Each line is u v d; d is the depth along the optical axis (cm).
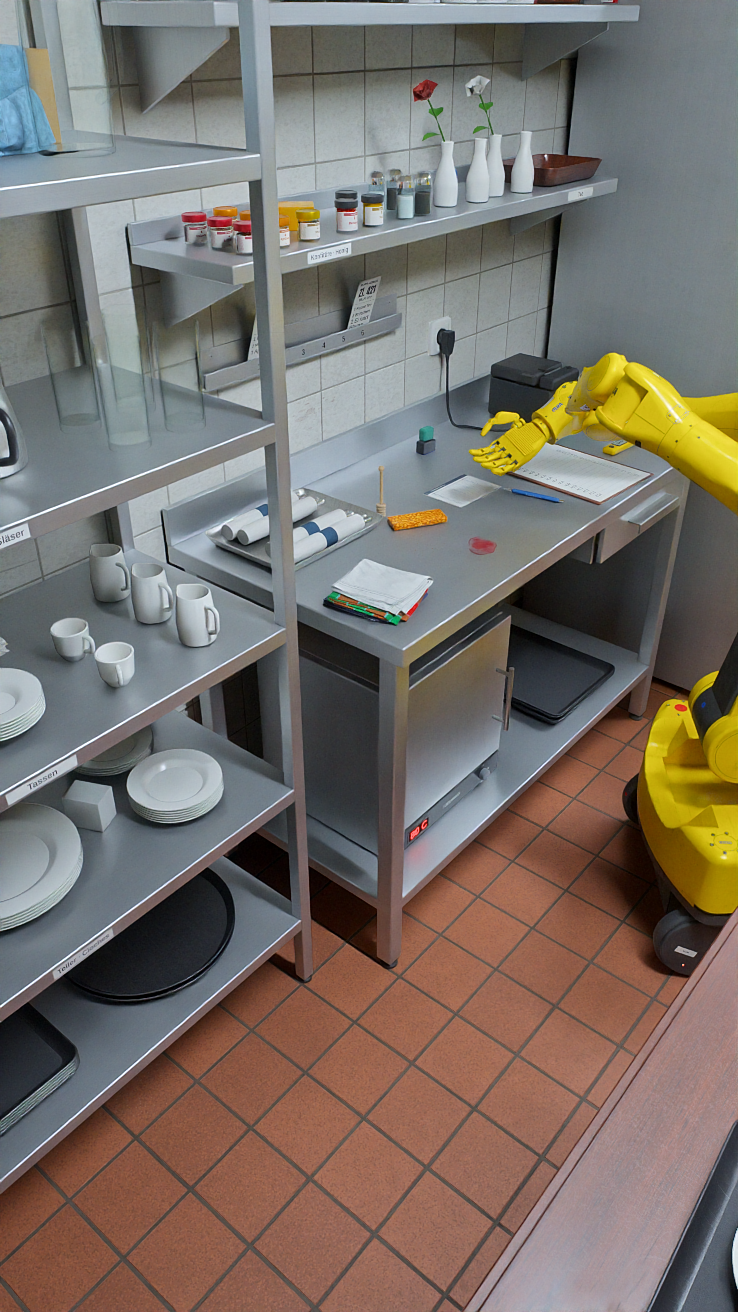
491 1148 181.2
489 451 205.9
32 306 156.2
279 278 133.1
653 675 302.8
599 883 236.2
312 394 214.6
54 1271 163.3
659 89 230.7
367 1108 187.7
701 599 280.9
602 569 298.2
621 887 235.1
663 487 236.3
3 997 143.1
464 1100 189.3
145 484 128.1
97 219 159.6
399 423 239.2
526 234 256.5
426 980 212.5
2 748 135.5
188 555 192.6
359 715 198.1
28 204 102.5
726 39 217.6
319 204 193.6
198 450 133.7
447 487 219.3
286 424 144.5
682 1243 92.4
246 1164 178.5
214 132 171.0
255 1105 188.2
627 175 243.8
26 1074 167.8
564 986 211.3
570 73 246.3
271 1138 182.7
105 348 165.1
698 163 232.1
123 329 170.9
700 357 251.5
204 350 185.2
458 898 232.1
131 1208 172.0
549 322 281.4
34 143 122.0
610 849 245.7
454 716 212.2
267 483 149.3
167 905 201.2
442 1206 172.4
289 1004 207.3
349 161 198.4
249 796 179.7
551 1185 100.3
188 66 147.8
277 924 199.6
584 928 224.6
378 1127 184.6
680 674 296.3
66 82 143.8
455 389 252.7
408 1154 180.3
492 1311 89.7
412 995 209.2
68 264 158.4
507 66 226.3
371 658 201.6
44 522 118.0
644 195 243.2
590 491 216.7
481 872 239.1
